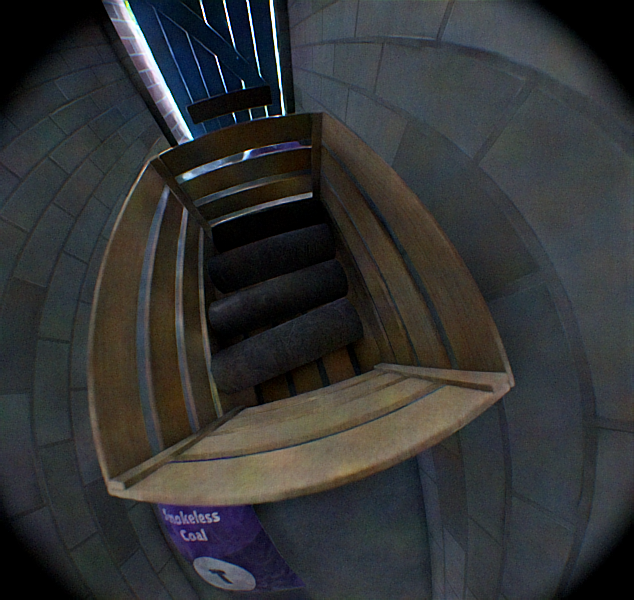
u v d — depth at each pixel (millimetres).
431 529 197
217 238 323
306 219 344
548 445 56
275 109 630
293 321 272
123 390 103
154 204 189
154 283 180
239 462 100
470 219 109
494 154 67
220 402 254
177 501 59
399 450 74
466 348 118
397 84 102
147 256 415
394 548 201
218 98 481
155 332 166
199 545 132
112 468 63
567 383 52
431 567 163
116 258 123
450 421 77
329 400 213
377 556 196
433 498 205
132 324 134
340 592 154
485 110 54
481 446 123
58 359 151
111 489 53
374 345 336
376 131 175
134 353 128
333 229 375
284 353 247
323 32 129
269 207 378
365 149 153
